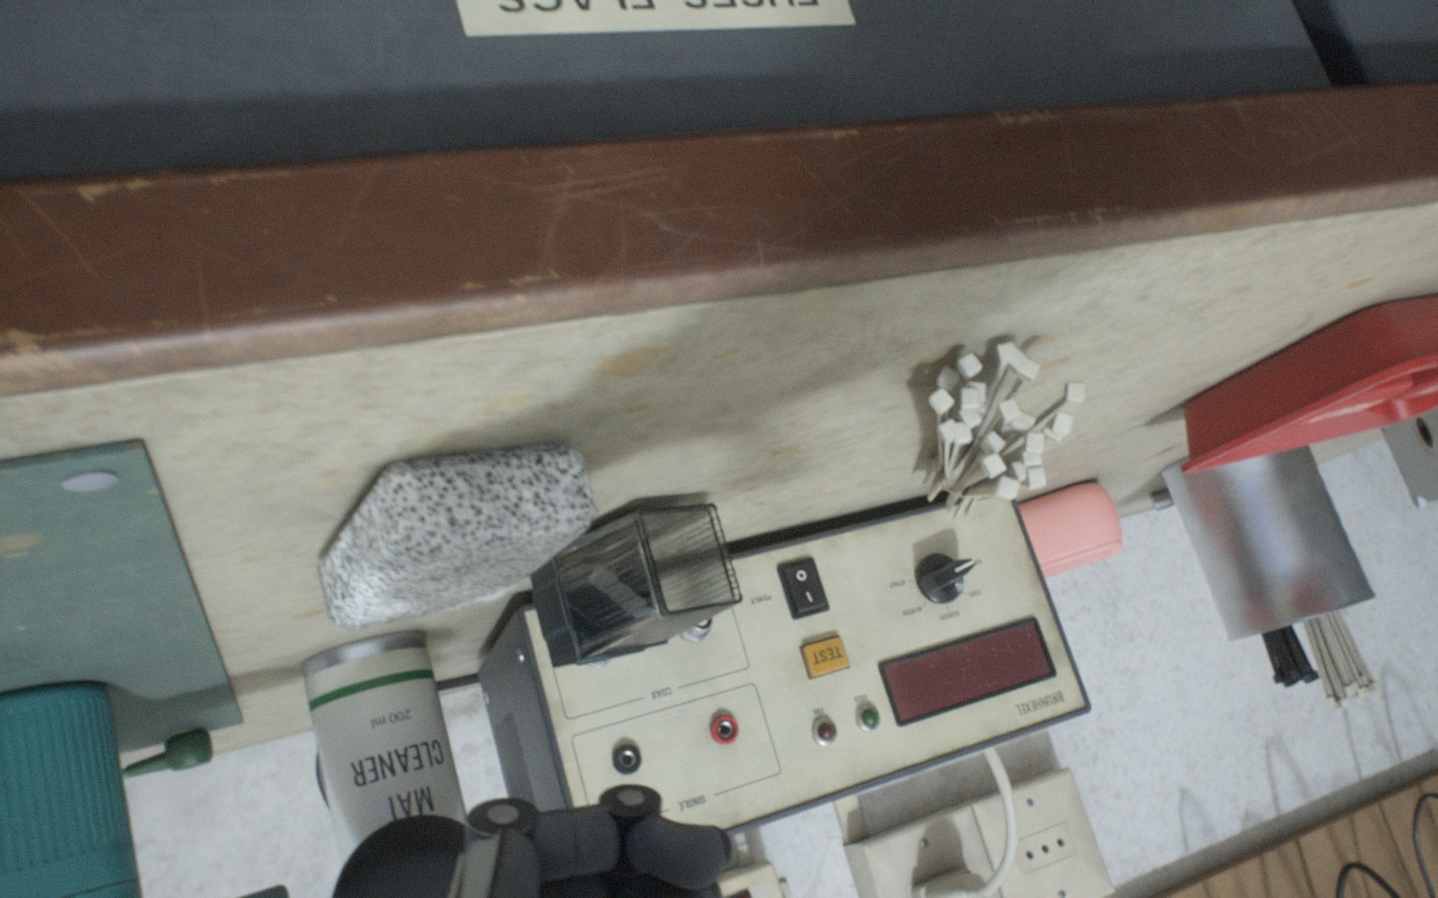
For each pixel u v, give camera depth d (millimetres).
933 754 467
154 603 293
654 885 207
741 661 455
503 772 548
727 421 301
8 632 279
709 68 244
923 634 483
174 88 202
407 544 245
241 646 386
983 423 352
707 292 213
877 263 226
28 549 228
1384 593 975
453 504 251
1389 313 403
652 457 313
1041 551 612
